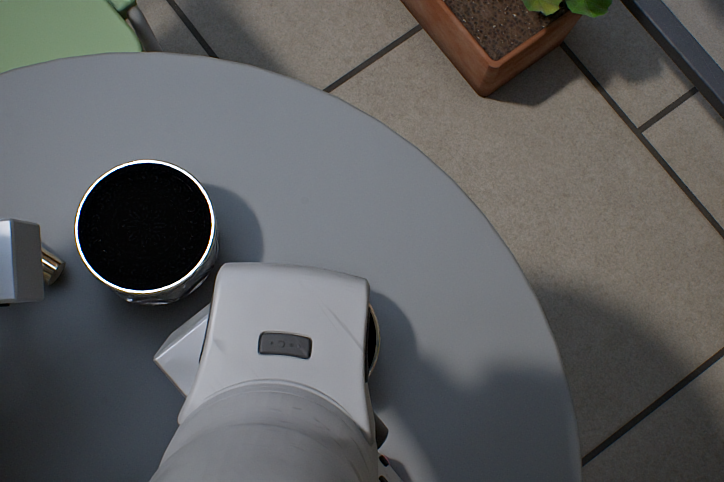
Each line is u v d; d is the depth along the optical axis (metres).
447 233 0.818
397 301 0.805
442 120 1.631
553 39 1.579
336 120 0.837
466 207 0.823
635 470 1.517
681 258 1.589
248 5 1.667
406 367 0.794
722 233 1.599
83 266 0.806
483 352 0.798
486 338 0.800
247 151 0.830
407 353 0.797
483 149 1.621
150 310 0.800
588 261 1.585
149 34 1.214
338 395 0.479
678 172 1.620
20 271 0.621
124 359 0.791
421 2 1.577
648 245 1.593
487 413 0.788
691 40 1.501
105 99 0.837
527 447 0.783
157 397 0.785
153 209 0.759
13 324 0.795
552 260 1.584
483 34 1.522
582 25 1.671
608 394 1.541
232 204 0.820
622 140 1.629
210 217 0.759
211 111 0.837
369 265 0.811
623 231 1.597
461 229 0.819
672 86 1.651
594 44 1.665
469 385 0.792
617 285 1.578
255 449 0.397
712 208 1.608
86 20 1.153
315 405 0.463
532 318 0.805
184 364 0.538
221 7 1.665
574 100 1.643
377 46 1.656
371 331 0.743
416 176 0.828
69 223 0.814
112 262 0.750
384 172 0.828
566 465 0.780
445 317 0.803
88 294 0.801
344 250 0.813
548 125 1.632
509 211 1.600
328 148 0.832
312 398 0.469
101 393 0.785
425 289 0.808
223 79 0.843
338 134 0.834
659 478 1.515
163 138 0.831
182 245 0.754
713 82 1.487
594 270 1.582
